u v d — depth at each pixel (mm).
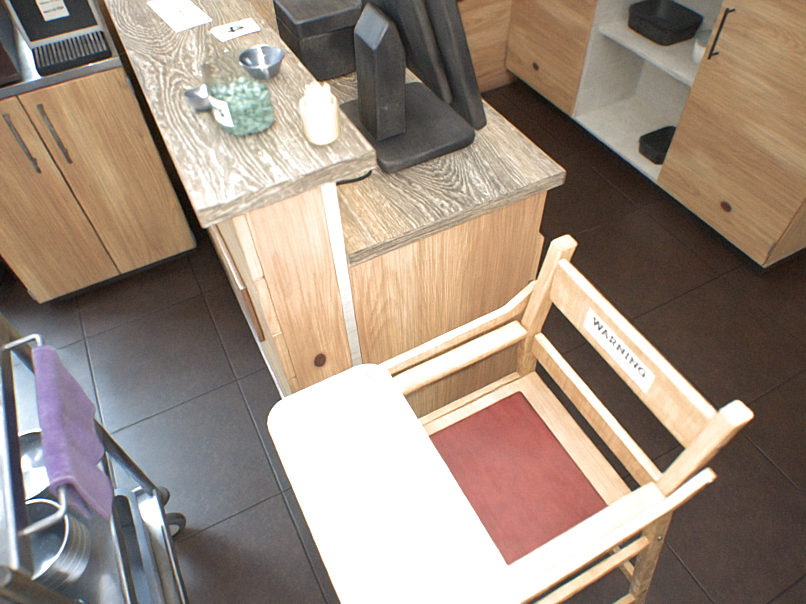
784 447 1581
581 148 2470
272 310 903
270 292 875
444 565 719
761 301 1909
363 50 928
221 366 1820
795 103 1571
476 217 963
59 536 920
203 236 2204
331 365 1080
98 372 1822
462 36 786
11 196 1634
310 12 1111
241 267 983
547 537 906
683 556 1412
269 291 874
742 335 1824
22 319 1973
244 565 1436
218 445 1648
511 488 958
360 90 1002
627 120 2419
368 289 978
